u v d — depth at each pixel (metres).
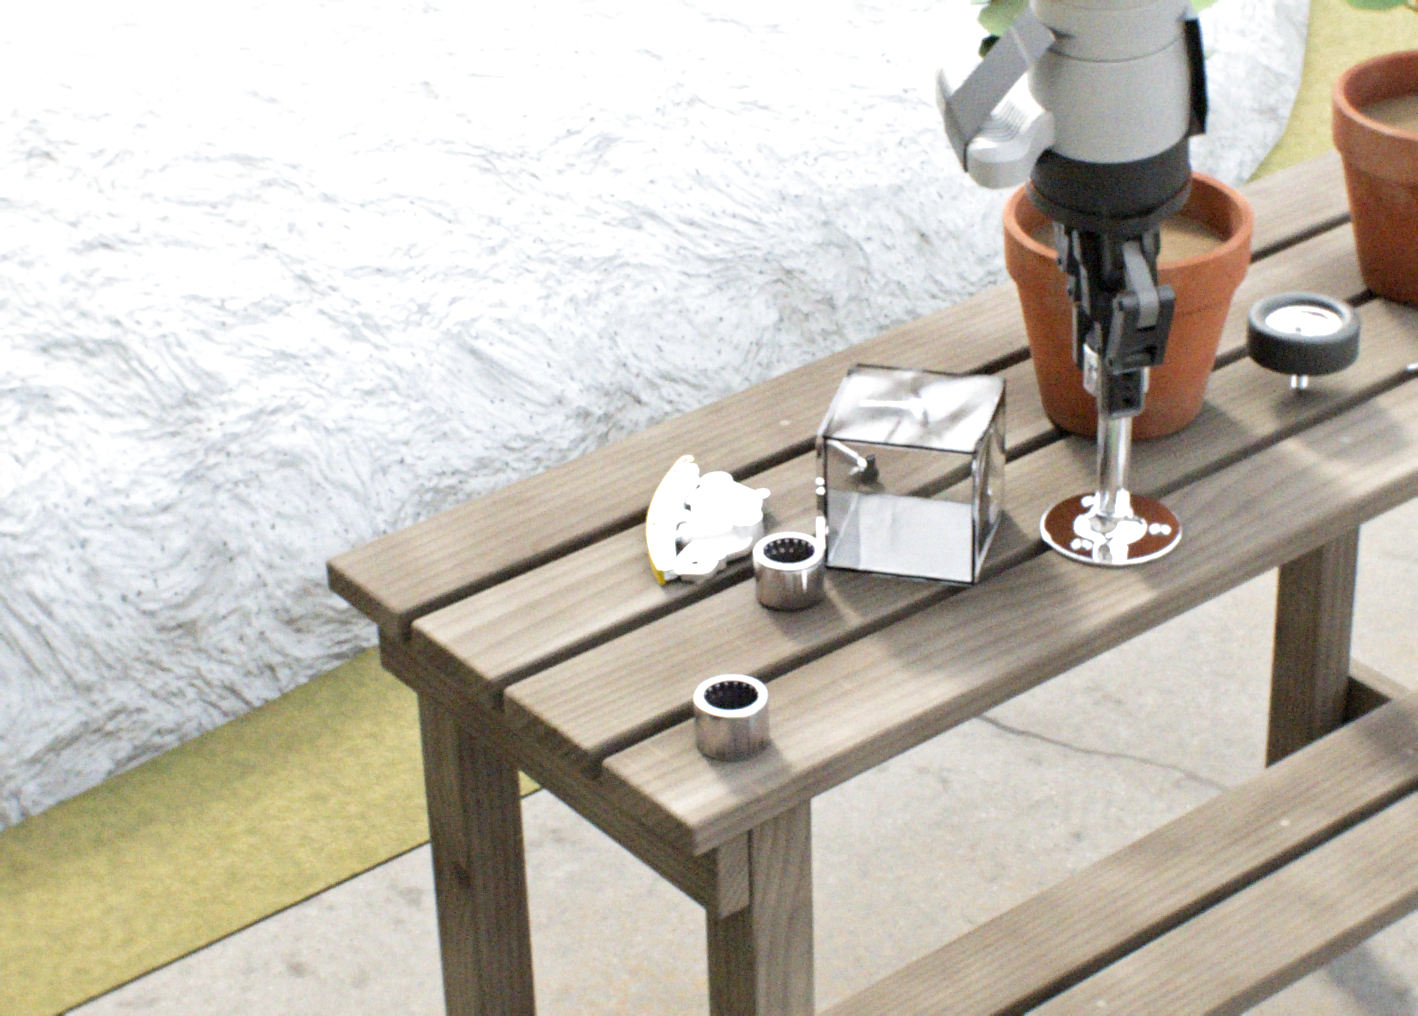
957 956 1.944
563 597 1.635
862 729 1.530
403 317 2.752
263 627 2.568
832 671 1.572
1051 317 1.717
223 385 2.626
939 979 1.926
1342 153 1.851
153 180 2.756
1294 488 1.709
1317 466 1.728
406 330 2.745
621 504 1.711
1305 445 1.747
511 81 3.021
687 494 1.706
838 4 3.218
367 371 2.700
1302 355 1.756
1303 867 2.010
